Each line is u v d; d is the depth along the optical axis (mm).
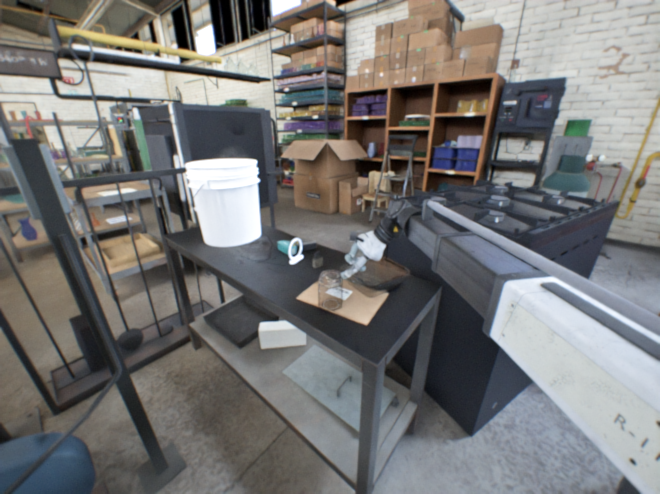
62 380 1339
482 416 1093
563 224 858
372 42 4293
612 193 2664
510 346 333
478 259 411
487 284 381
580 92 2960
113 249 2364
